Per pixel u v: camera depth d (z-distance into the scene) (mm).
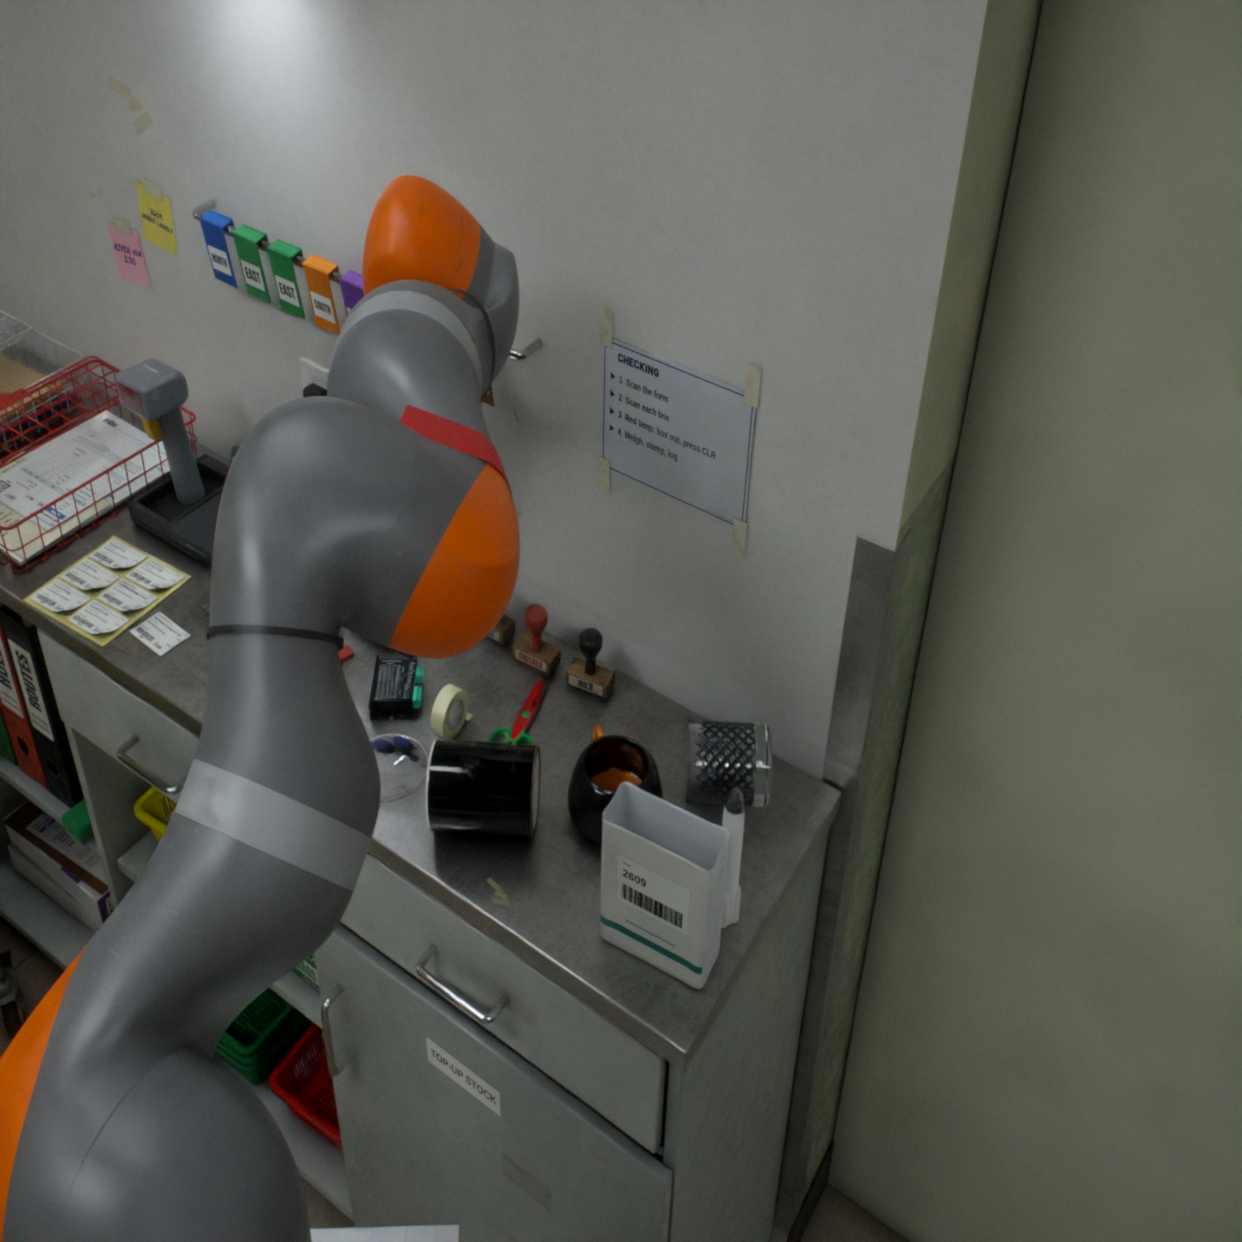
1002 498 1416
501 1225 1649
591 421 1497
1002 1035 1768
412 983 1532
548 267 1437
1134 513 1335
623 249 1364
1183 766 1428
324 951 1618
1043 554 1416
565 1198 1514
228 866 818
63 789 2046
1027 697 1508
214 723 853
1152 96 1159
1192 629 1353
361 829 872
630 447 1475
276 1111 2116
